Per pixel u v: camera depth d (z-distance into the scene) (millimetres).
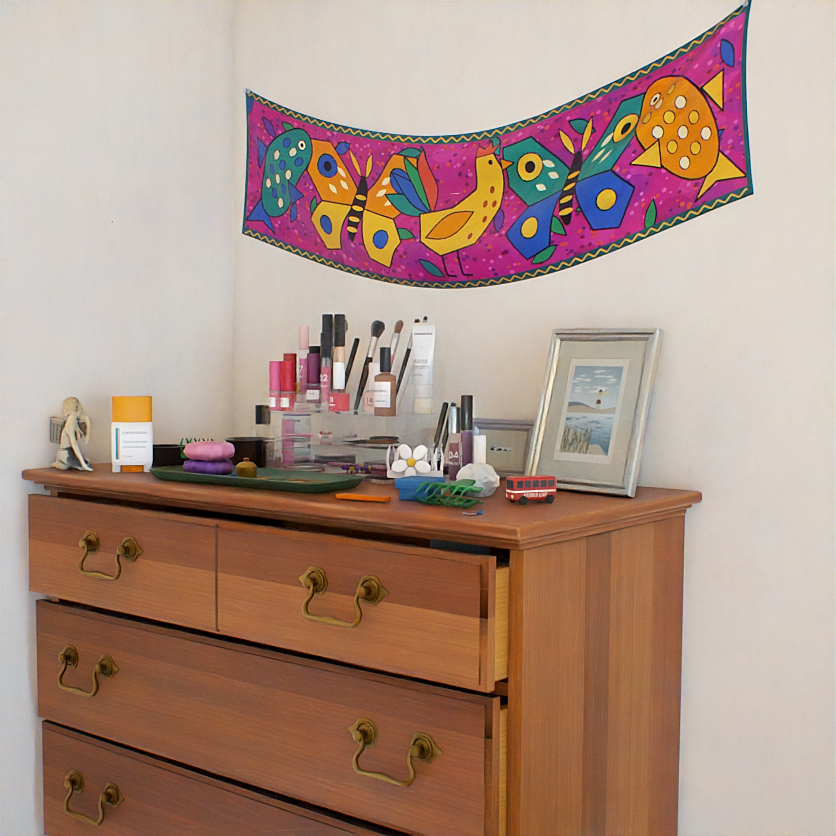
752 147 1681
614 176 1787
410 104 2049
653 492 1697
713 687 1749
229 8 2294
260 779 1638
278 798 1642
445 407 1813
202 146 2258
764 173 1672
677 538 1711
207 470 1811
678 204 1751
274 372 1914
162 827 1781
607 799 1588
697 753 1768
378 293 2108
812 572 1652
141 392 2172
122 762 1833
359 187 2122
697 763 1768
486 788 1408
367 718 1514
